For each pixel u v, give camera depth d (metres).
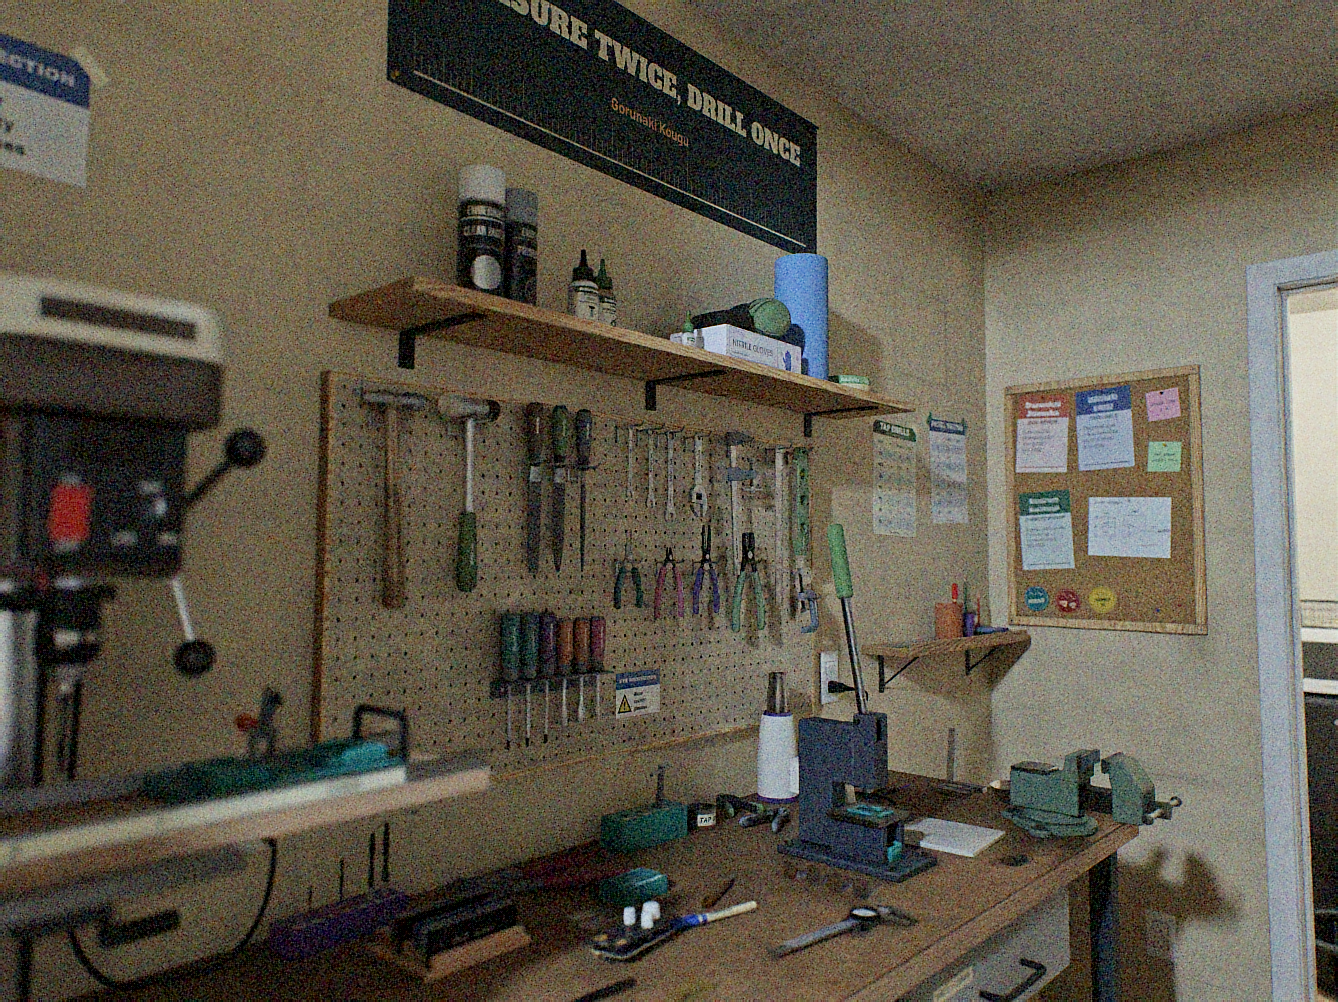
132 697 1.092
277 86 1.248
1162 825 2.468
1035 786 1.683
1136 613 2.523
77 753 0.974
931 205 2.619
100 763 1.066
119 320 0.672
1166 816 1.565
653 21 1.798
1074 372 2.671
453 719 1.381
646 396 1.741
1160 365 2.526
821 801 1.523
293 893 1.223
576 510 1.574
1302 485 4.211
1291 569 2.352
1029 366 2.756
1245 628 2.368
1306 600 4.065
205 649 0.805
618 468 1.650
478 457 1.432
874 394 1.956
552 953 1.137
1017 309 2.788
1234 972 2.349
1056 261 2.721
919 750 2.452
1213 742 2.401
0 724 0.790
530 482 1.469
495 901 1.181
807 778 1.542
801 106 2.160
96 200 1.085
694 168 1.870
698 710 1.782
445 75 1.443
